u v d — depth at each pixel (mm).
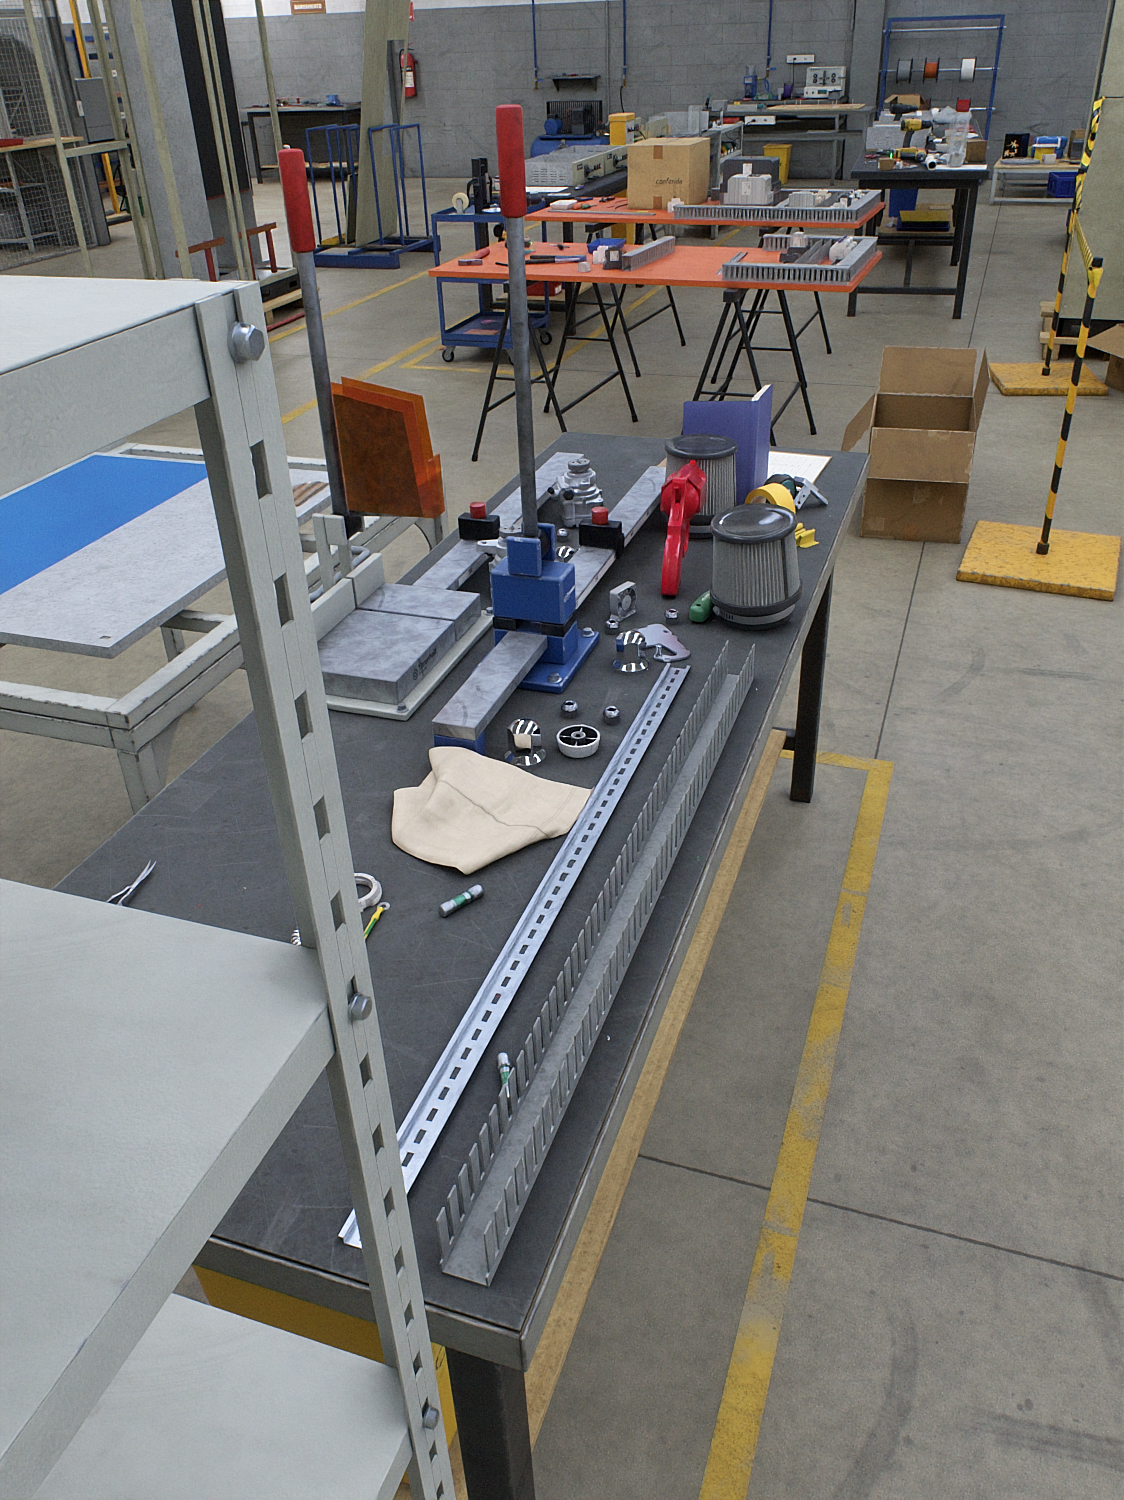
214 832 1402
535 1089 1046
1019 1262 1830
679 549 1901
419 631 1735
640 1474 1581
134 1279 415
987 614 3780
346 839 514
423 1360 709
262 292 7894
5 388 302
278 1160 991
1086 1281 1798
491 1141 969
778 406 5855
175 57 7219
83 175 10852
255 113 14916
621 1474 1582
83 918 582
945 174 6930
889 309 7665
